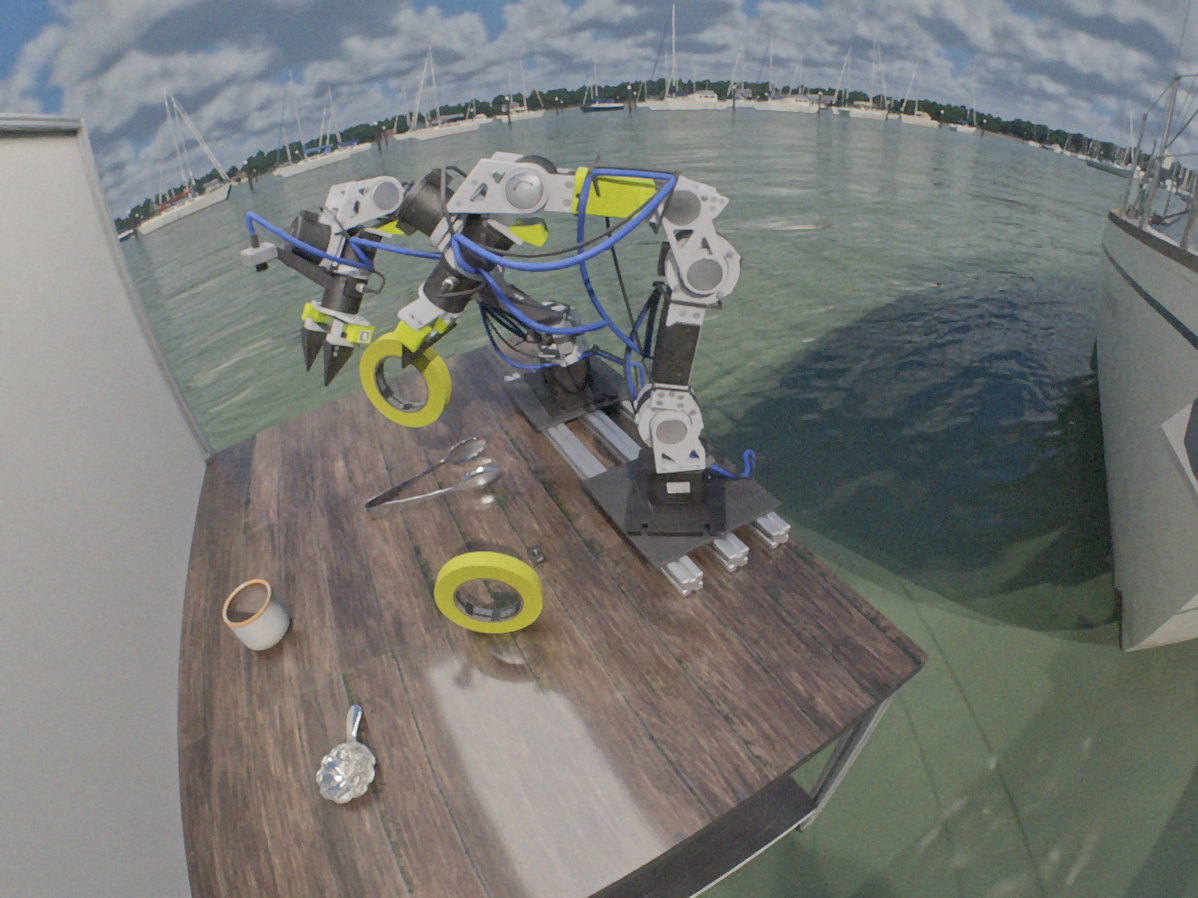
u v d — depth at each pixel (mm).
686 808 476
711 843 904
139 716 410
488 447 917
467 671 587
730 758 515
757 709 557
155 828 342
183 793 419
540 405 948
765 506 743
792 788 984
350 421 1006
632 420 951
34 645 274
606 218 485
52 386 392
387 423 991
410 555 724
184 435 829
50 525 350
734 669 595
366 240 527
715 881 861
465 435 948
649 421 649
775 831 919
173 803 396
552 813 468
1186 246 942
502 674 586
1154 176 1209
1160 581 997
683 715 553
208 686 534
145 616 509
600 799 482
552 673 590
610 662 602
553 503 805
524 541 746
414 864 416
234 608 571
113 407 555
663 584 689
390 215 597
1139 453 1172
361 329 563
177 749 458
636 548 736
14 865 142
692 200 468
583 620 646
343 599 659
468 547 737
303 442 956
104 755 319
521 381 1019
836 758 815
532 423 912
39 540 324
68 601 351
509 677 584
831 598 668
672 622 644
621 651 613
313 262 526
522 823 459
